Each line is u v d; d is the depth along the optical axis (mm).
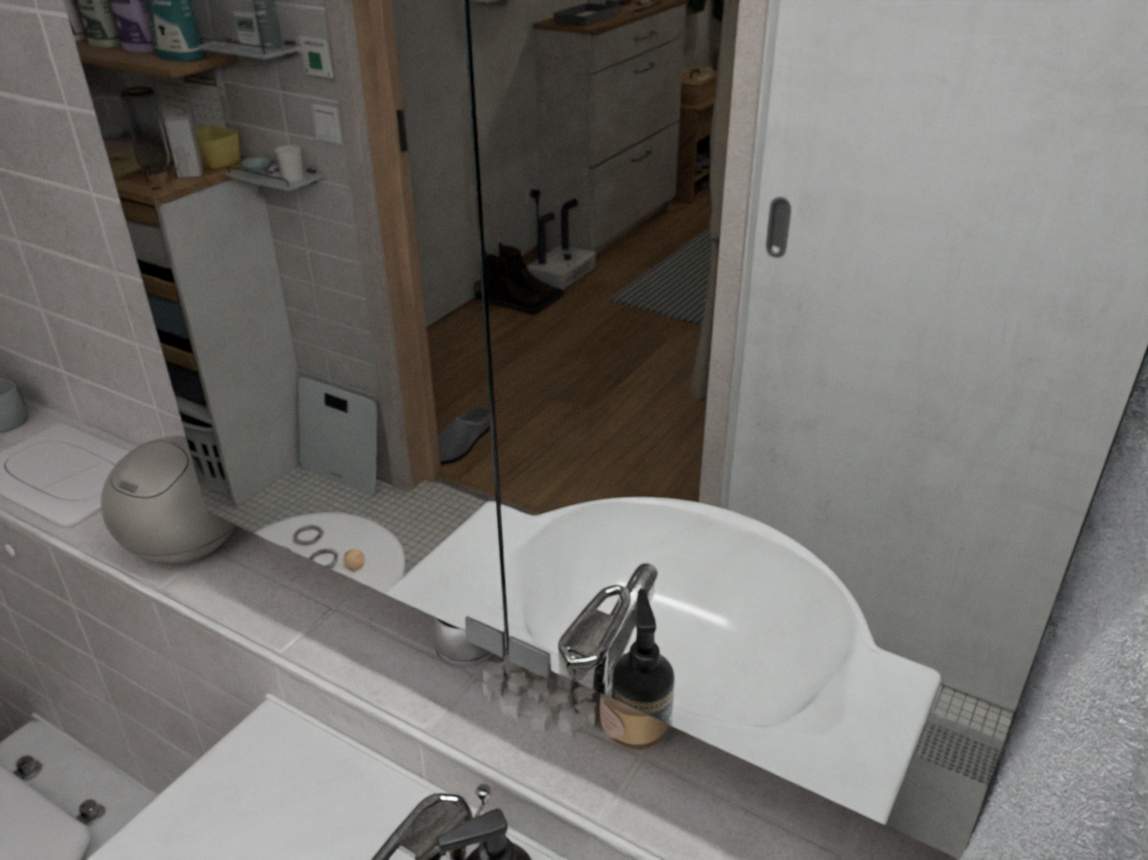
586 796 902
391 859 925
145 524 1103
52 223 1225
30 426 1449
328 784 996
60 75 1070
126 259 1177
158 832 952
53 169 1166
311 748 1034
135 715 1367
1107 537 548
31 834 1371
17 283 1348
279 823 959
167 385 1268
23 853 1346
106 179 1119
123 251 1172
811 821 878
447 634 1014
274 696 1089
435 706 993
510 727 970
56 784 1503
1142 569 533
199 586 1150
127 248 1164
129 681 1316
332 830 952
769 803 894
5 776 1458
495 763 934
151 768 1441
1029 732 613
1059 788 580
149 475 1112
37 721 1606
